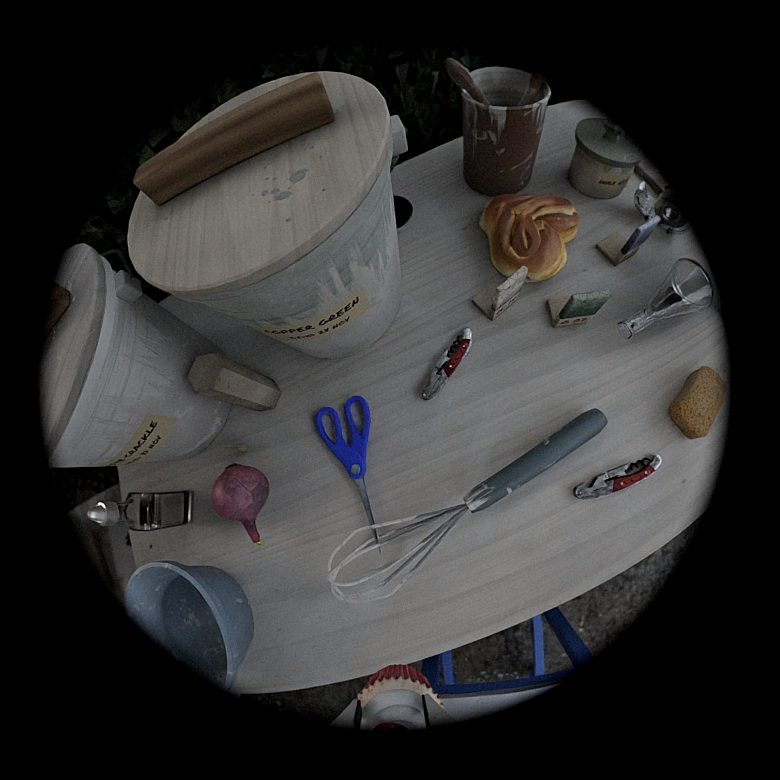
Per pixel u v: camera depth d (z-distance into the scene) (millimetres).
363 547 372
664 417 332
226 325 507
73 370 221
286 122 212
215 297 222
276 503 410
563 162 450
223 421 452
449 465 375
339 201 197
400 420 403
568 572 316
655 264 378
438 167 498
